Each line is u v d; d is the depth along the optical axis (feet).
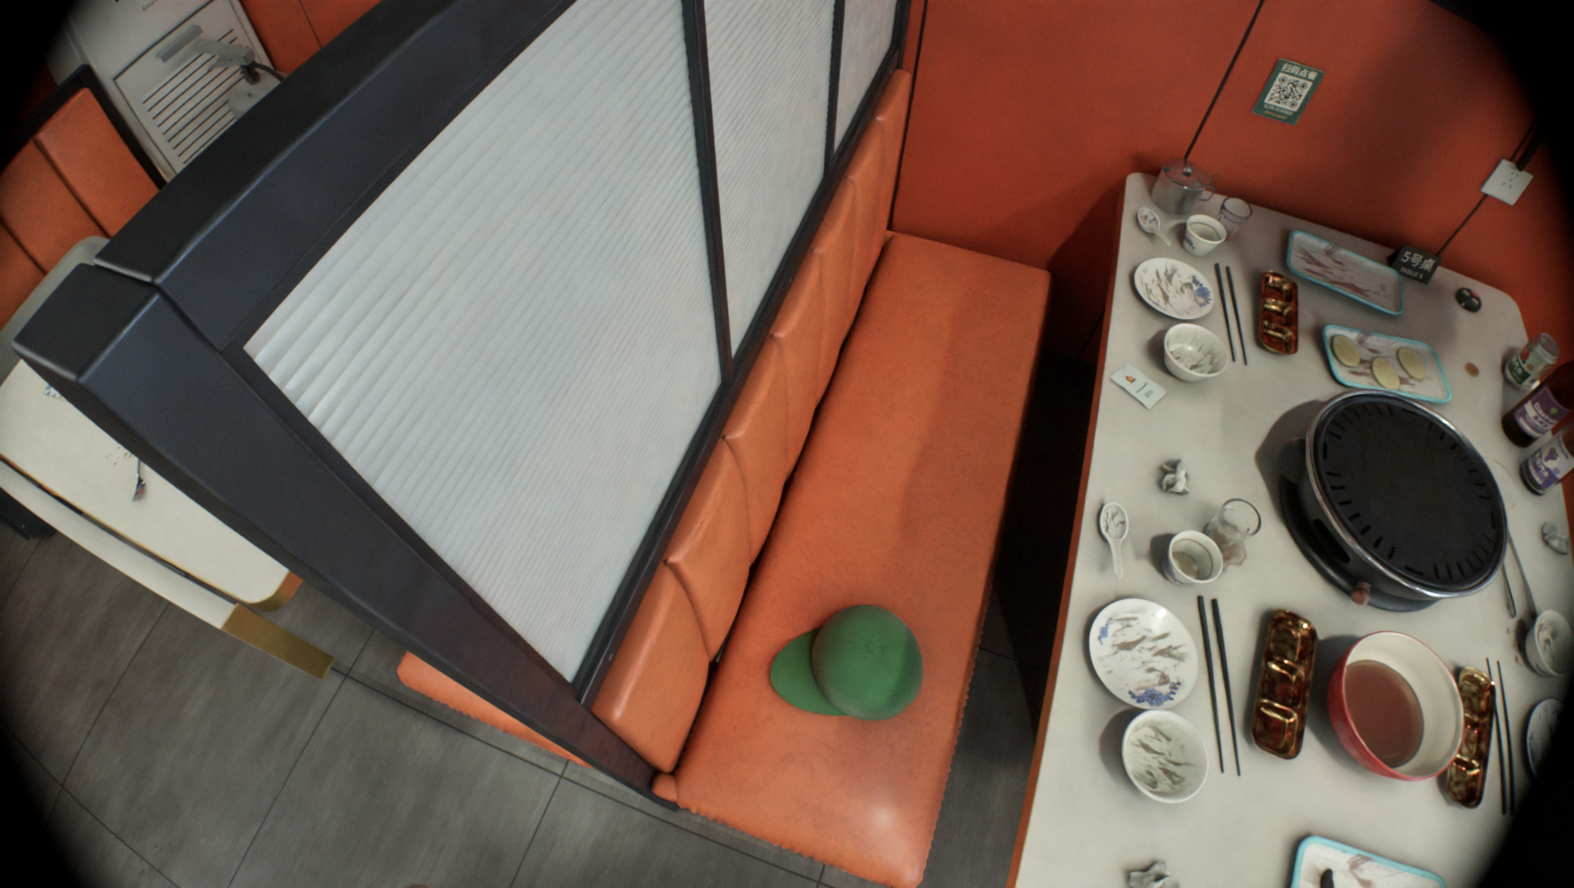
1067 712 2.963
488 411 1.491
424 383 1.267
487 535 1.631
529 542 1.840
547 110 1.373
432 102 1.002
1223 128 4.440
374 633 5.603
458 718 5.270
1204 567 3.224
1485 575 2.893
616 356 2.017
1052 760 2.862
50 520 3.564
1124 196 4.684
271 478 0.905
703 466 3.015
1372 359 3.956
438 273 1.216
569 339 1.730
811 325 3.732
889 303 5.452
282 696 5.314
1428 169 4.049
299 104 0.845
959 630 4.144
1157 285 4.223
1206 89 4.284
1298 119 4.189
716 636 3.789
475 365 1.406
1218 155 4.601
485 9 1.038
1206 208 4.638
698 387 2.815
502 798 4.979
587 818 4.922
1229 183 4.728
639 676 2.627
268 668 5.427
